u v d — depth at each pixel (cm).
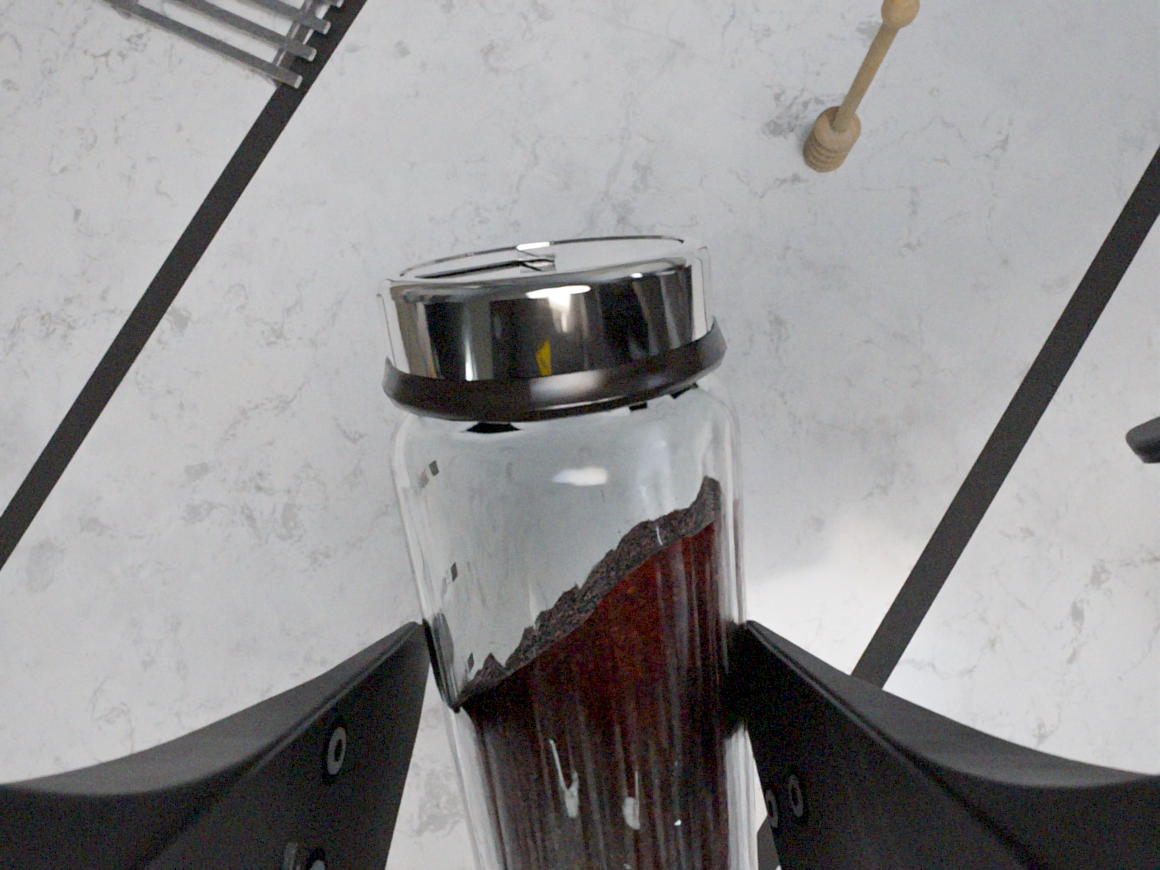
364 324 36.1
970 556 33.5
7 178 37.8
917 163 35.1
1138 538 33.2
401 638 12.7
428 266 12.5
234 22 36.4
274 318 36.3
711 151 35.7
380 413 35.7
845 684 9.9
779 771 11.6
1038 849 5.5
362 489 35.4
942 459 34.0
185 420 36.2
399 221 36.4
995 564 33.4
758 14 36.2
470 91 36.7
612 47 36.5
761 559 34.1
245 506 35.7
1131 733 32.5
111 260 37.1
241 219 36.9
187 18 37.9
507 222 36.0
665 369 10.3
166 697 35.2
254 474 35.8
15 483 36.4
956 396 34.1
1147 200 34.3
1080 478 33.5
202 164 37.2
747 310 35.0
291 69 37.3
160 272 36.9
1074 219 34.5
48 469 36.4
